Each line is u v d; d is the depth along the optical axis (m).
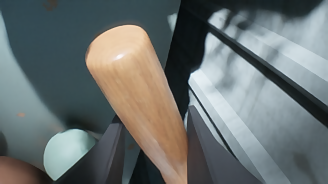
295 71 0.144
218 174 0.065
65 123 0.255
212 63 0.295
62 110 0.252
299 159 0.121
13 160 0.253
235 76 0.238
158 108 0.084
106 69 0.076
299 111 0.140
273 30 0.194
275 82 0.176
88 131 0.259
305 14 0.157
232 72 0.246
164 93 0.086
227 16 0.267
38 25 0.233
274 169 0.138
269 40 0.186
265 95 0.184
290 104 0.151
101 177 0.067
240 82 0.227
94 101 0.252
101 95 0.252
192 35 0.375
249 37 0.211
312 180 0.099
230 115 0.221
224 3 0.293
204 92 0.276
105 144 0.084
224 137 0.209
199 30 0.353
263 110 0.181
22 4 0.228
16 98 0.246
